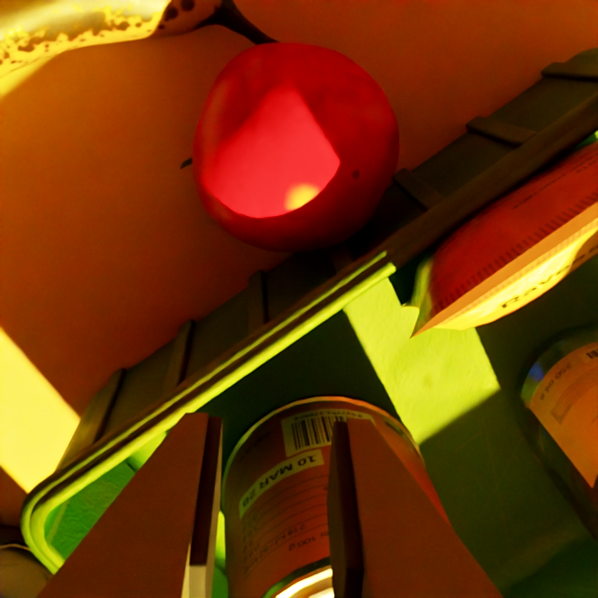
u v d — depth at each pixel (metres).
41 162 0.317
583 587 0.349
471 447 0.357
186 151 0.320
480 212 0.245
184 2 0.283
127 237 0.327
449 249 0.235
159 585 0.100
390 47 0.315
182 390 0.257
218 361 0.256
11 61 0.279
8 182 0.318
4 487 0.351
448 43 0.316
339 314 0.337
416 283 0.288
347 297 0.250
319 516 0.267
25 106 0.311
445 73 0.319
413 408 0.351
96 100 0.312
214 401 0.343
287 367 0.342
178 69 0.312
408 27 0.314
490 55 0.319
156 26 0.285
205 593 0.109
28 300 0.331
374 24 0.313
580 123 0.243
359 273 0.251
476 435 0.356
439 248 0.245
